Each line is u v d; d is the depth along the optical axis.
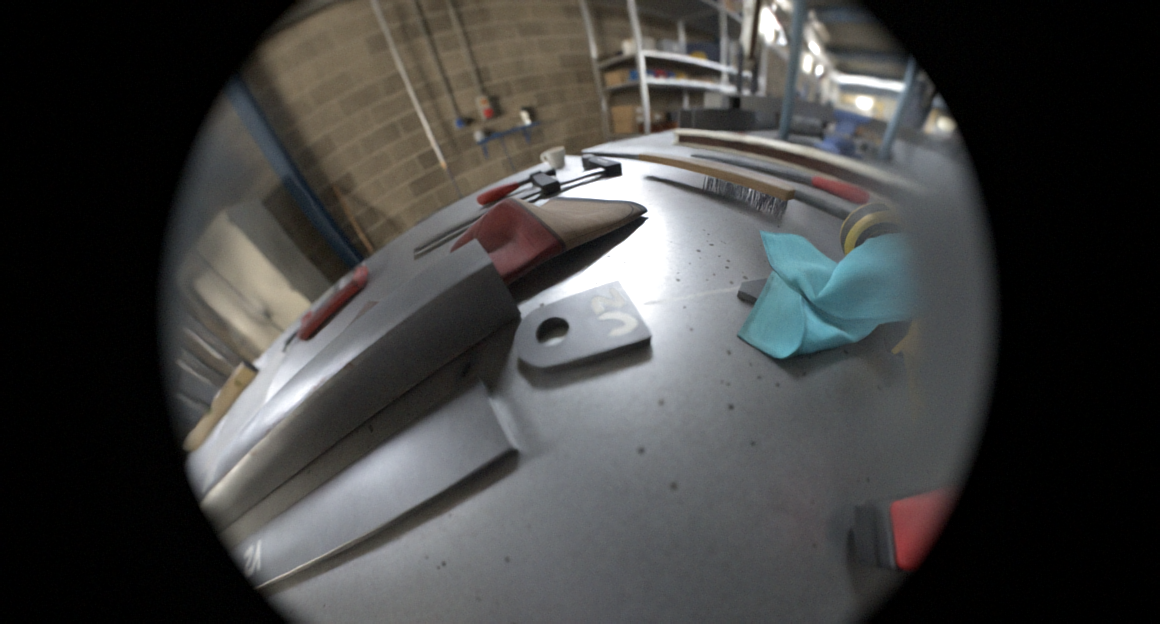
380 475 0.100
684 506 0.079
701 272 0.177
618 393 0.126
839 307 0.105
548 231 0.206
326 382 0.104
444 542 0.080
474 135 1.650
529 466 0.107
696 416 0.107
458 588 0.062
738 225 0.215
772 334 0.123
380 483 0.096
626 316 0.150
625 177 0.386
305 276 1.208
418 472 0.101
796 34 0.285
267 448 0.079
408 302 0.133
